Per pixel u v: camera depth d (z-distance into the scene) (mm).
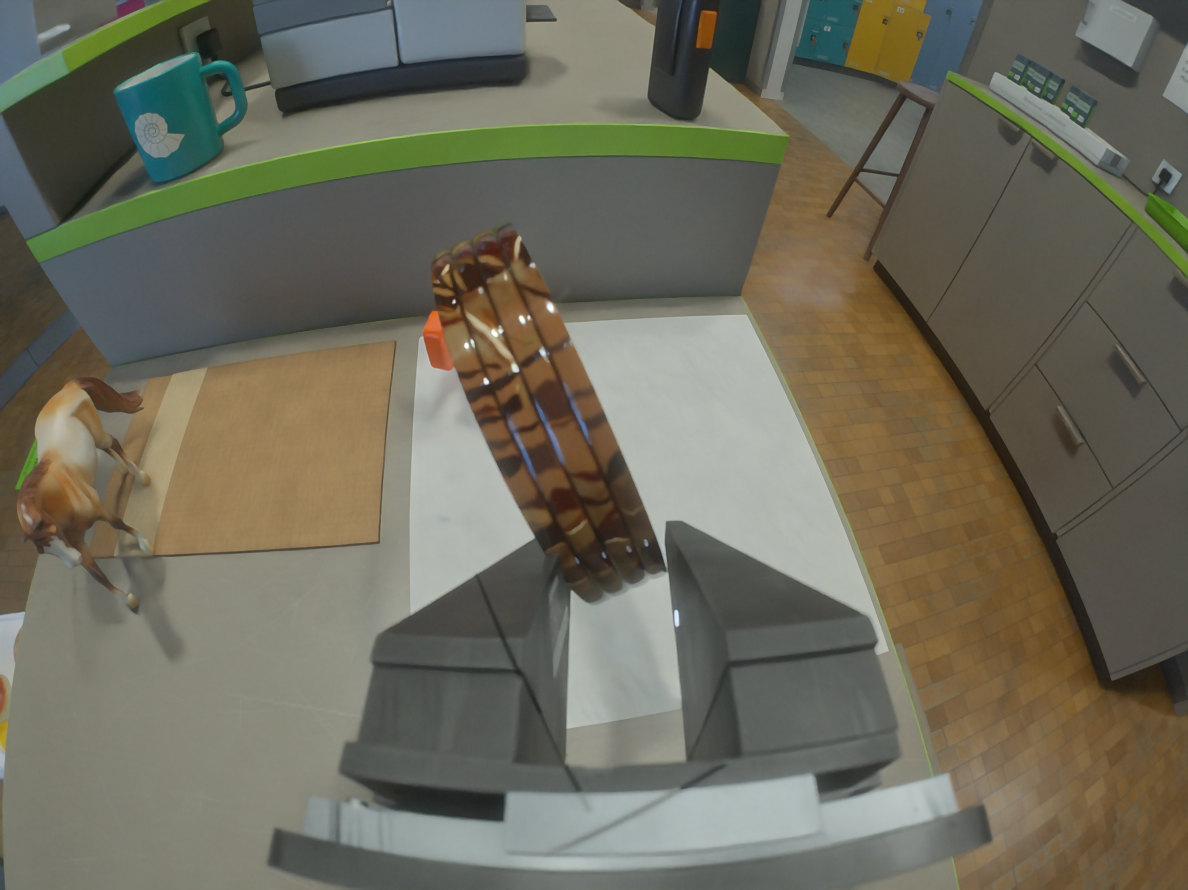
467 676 73
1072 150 930
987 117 1137
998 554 1203
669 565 155
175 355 455
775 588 92
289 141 351
